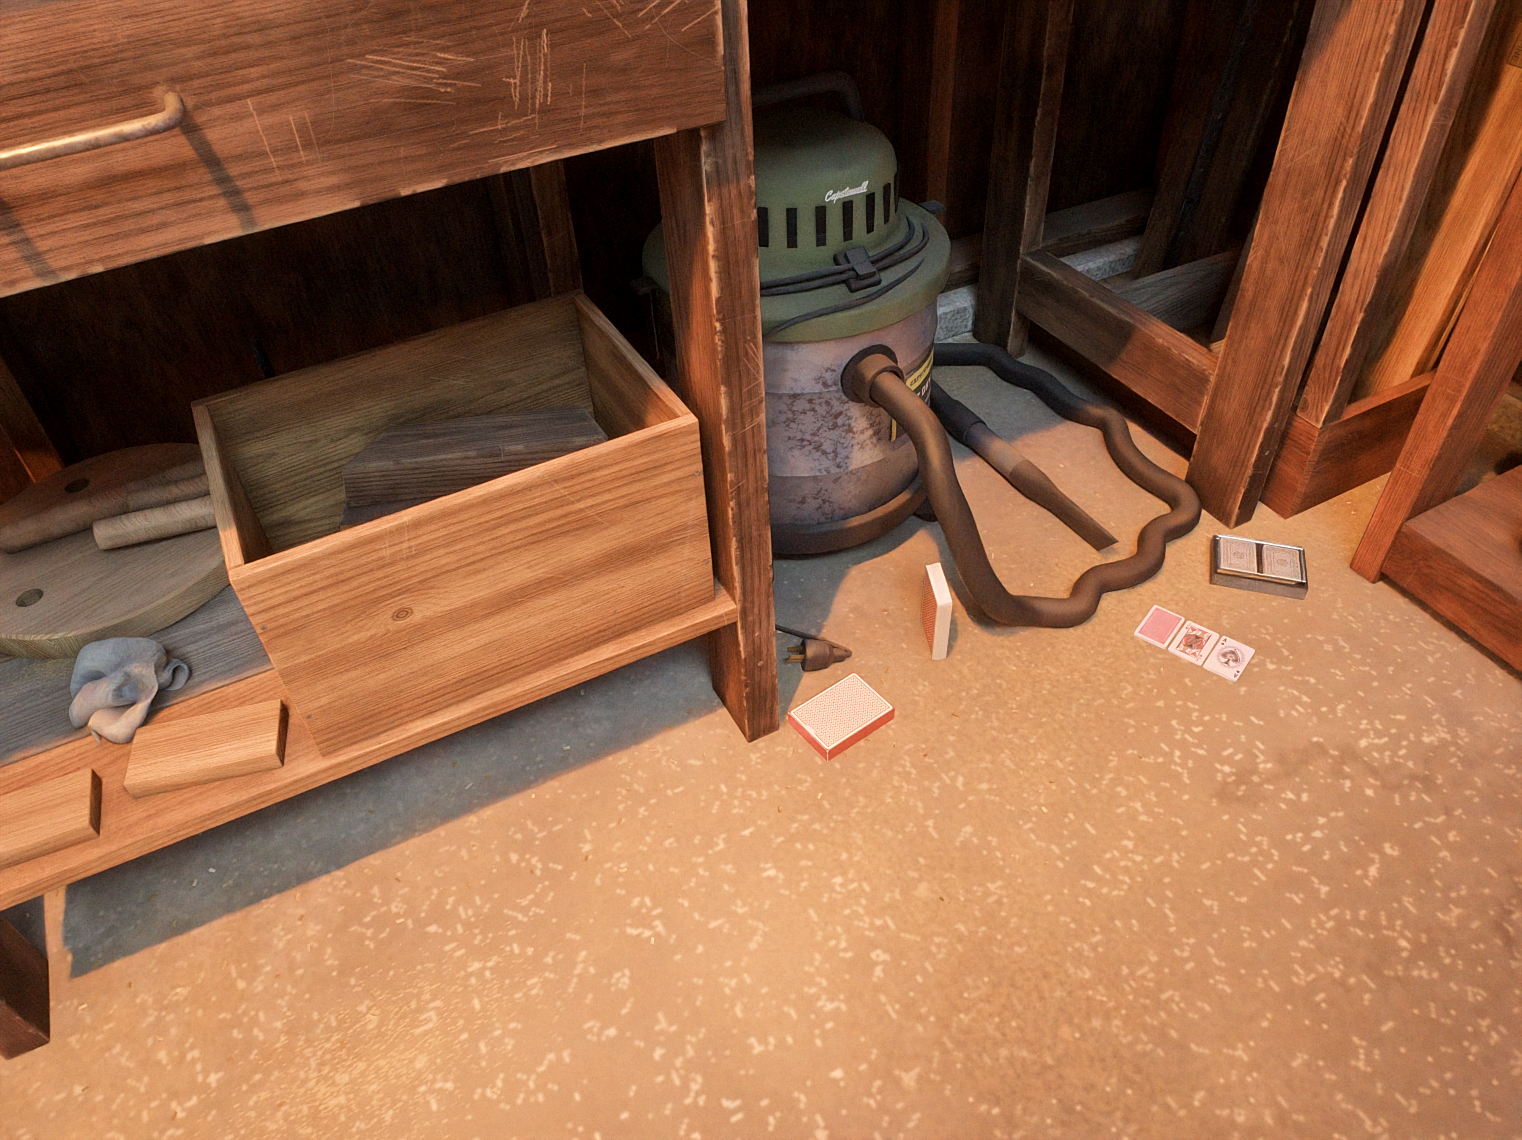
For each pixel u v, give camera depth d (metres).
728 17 0.627
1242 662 1.137
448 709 0.878
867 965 0.906
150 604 0.942
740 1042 0.860
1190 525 1.279
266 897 0.976
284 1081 0.848
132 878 0.995
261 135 0.531
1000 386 1.561
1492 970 0.871
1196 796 1.018
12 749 0.862
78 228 0.516
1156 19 1.633
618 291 1.483
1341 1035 0.839
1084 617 1.176
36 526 0.995
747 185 0.702
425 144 0.572
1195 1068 0.827
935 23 1.363
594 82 0.595
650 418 0.901
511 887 0.976
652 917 0.948
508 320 0.968
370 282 1.310
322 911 0.964
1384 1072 0.815
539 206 1.118
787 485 1.176
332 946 0.937
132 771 0.817
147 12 0.476
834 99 1.459
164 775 0.813
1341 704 1.093
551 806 1.041
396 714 0.855
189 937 0.947
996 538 1.310
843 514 1.214
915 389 1.163
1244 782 1.027
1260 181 1.781
